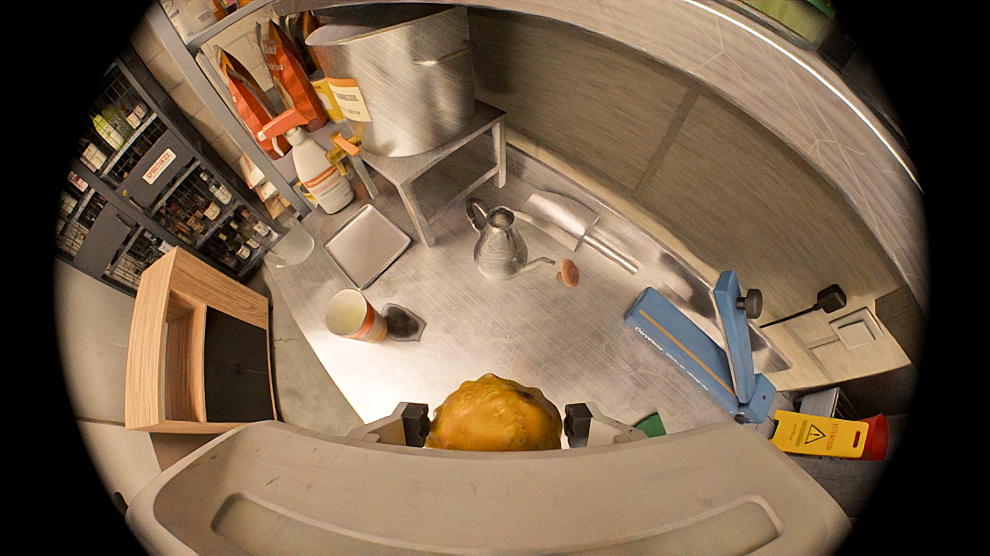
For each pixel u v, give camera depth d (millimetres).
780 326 333
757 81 54
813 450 673
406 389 433
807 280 250
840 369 242
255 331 1217
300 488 51
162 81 598
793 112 50
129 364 538
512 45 363
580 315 476
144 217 707
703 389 393
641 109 310
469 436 103
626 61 270
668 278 475
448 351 458
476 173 624
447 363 450
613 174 435
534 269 516
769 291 321
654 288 491
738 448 59
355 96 284
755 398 321
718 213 326
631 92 301
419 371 445
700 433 72
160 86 592
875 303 148
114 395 494
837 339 235
